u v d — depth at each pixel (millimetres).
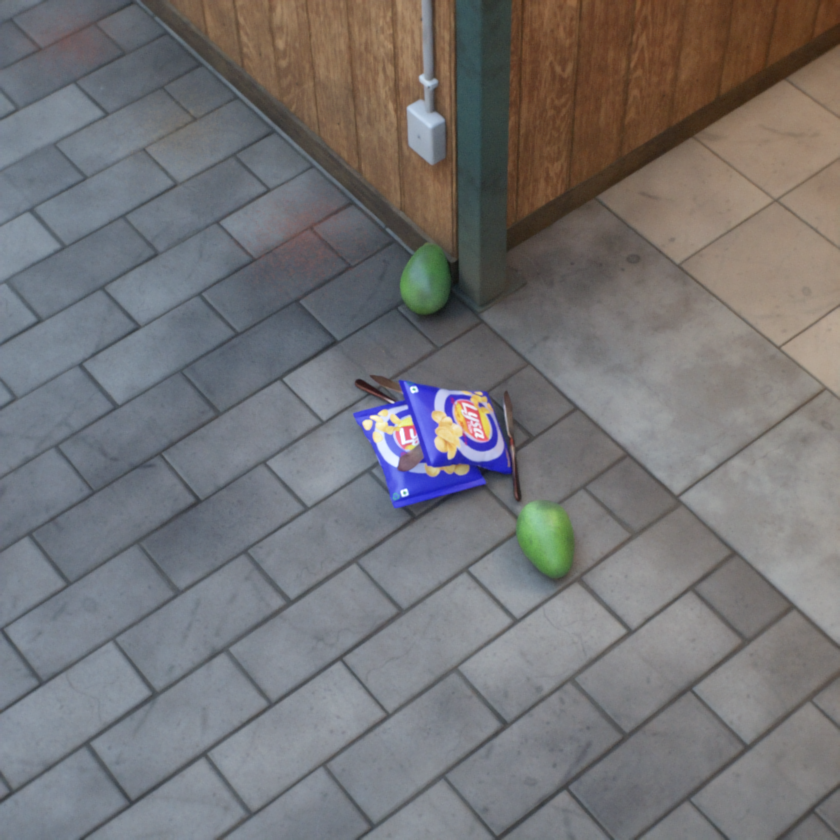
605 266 2429
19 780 1974
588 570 2133
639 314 2373
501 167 2189
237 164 2573
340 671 2048
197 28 2684
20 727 2015
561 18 2172
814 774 1953
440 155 2215
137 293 2420
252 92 2624
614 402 2282
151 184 2550
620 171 2510
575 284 2410
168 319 2391
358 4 2202
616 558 2135
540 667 2046
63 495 2214
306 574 2132
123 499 2208
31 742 2003
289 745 1992
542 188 2402
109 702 2032
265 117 2633
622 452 2233
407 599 2107
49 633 2091
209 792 1960
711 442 2238
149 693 2039
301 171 2564
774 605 2090
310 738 1996
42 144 2609
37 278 2443
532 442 2247
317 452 2245
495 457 2185
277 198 2526
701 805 1936
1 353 2361
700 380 2301
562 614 2089
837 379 2297
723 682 2029
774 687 2023
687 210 2491
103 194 2539
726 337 2345
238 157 2590
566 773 1963
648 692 2022
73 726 2014
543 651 2058
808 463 2215
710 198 2505
